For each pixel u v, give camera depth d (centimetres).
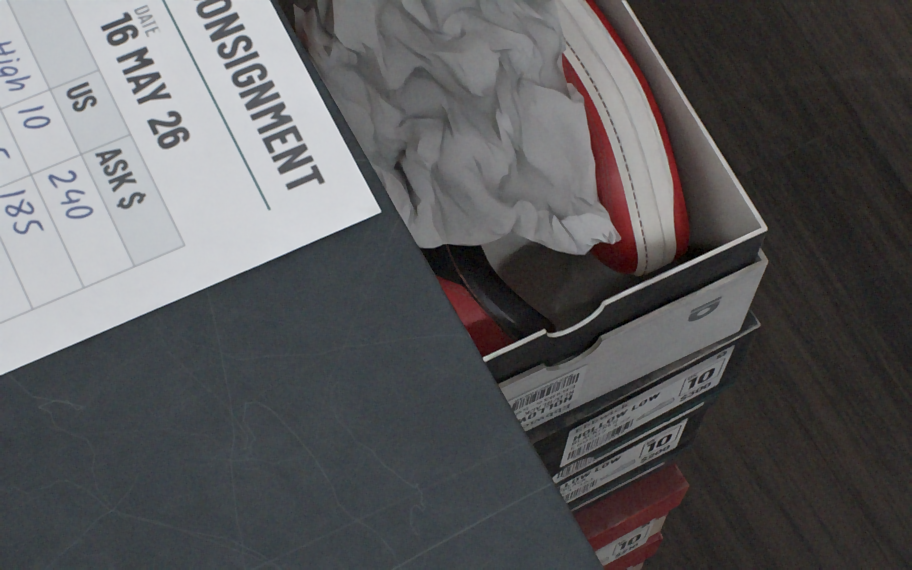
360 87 115.1
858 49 190.2
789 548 173.3
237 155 68.4
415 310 66.8
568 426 121.0
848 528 174.1
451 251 114.6
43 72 69.2
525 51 115.3
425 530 64.2
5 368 65.5
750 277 115.2
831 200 184.8
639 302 111.6
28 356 65.7
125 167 68.1
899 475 176.0
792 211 184.2
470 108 115.3
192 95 69.1
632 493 147.0
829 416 177.6
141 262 67.0
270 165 68.3
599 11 118.0
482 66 115.1
